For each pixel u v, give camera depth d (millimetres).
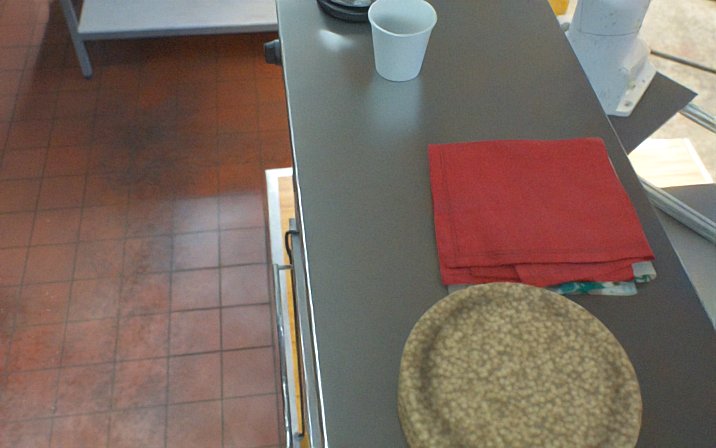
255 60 3009
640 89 1341
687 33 3201
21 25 3120
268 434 1991
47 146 2665
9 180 2555
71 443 1961
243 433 1991
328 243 576
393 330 527
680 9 3316
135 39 3078
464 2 789
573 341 483
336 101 682
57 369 2099
